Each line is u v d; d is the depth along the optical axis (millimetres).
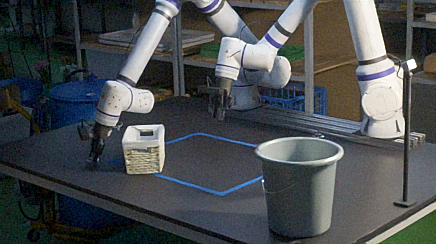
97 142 3375
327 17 5150
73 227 4754
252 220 2773
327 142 2706
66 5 11753
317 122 3806
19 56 10943
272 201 2611
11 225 5173
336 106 5257
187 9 5965
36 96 7832
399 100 3261
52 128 4727
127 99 3352
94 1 10380
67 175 3299
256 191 3045
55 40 10912
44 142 3768
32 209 5432
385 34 8315
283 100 4841
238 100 4043
